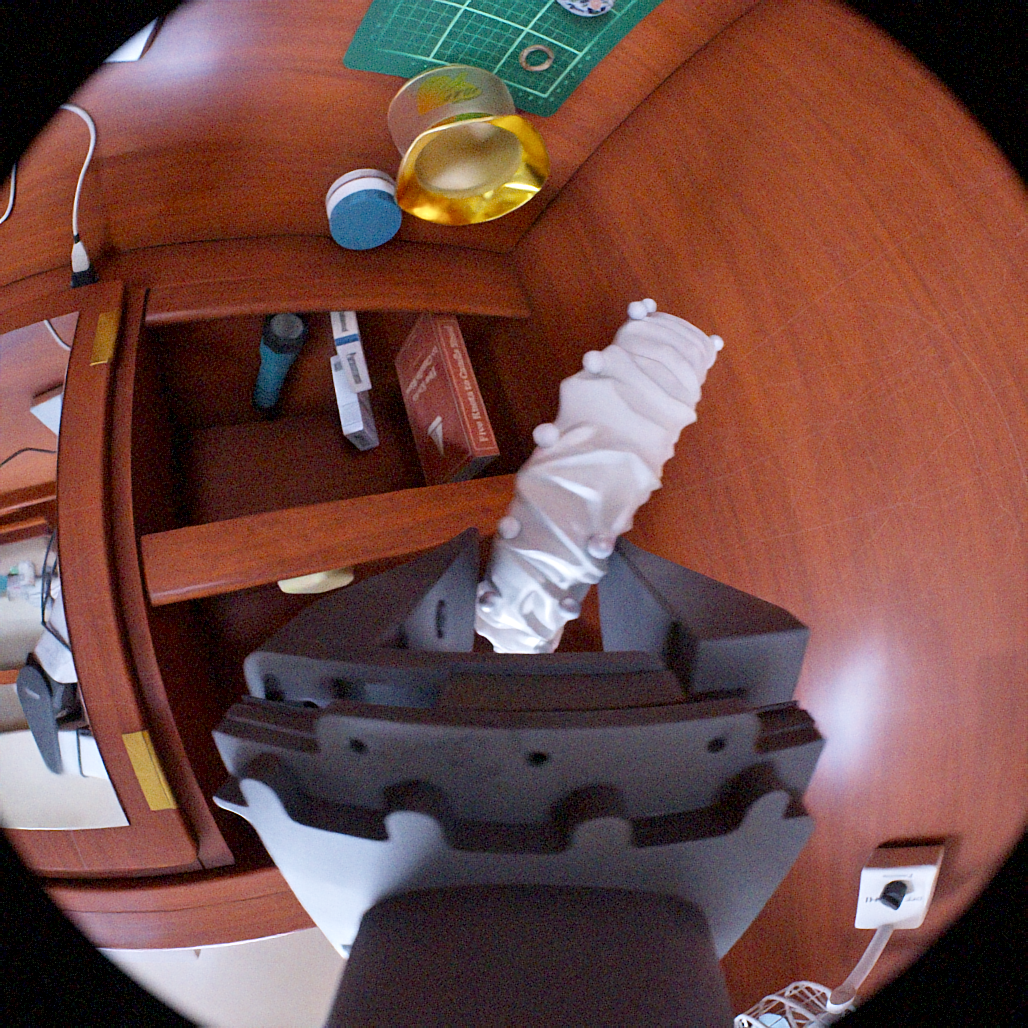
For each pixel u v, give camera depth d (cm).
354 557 27.8
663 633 7.2
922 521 18.5
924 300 15.6
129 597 19.0
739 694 6.1
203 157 19.4
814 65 13.7
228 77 14.0
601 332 37.1
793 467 25.6
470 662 5.7
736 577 30.4
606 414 10.7
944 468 16.9
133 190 17.9
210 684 35.9
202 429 47.0
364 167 27.6
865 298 18.9
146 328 25.2
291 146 22.6
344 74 18.1
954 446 16.1
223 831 17.8
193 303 25.9
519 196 25.4
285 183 25.8
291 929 15.5
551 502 10.9
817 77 14.2
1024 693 11.3
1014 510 13.0
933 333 15.8
